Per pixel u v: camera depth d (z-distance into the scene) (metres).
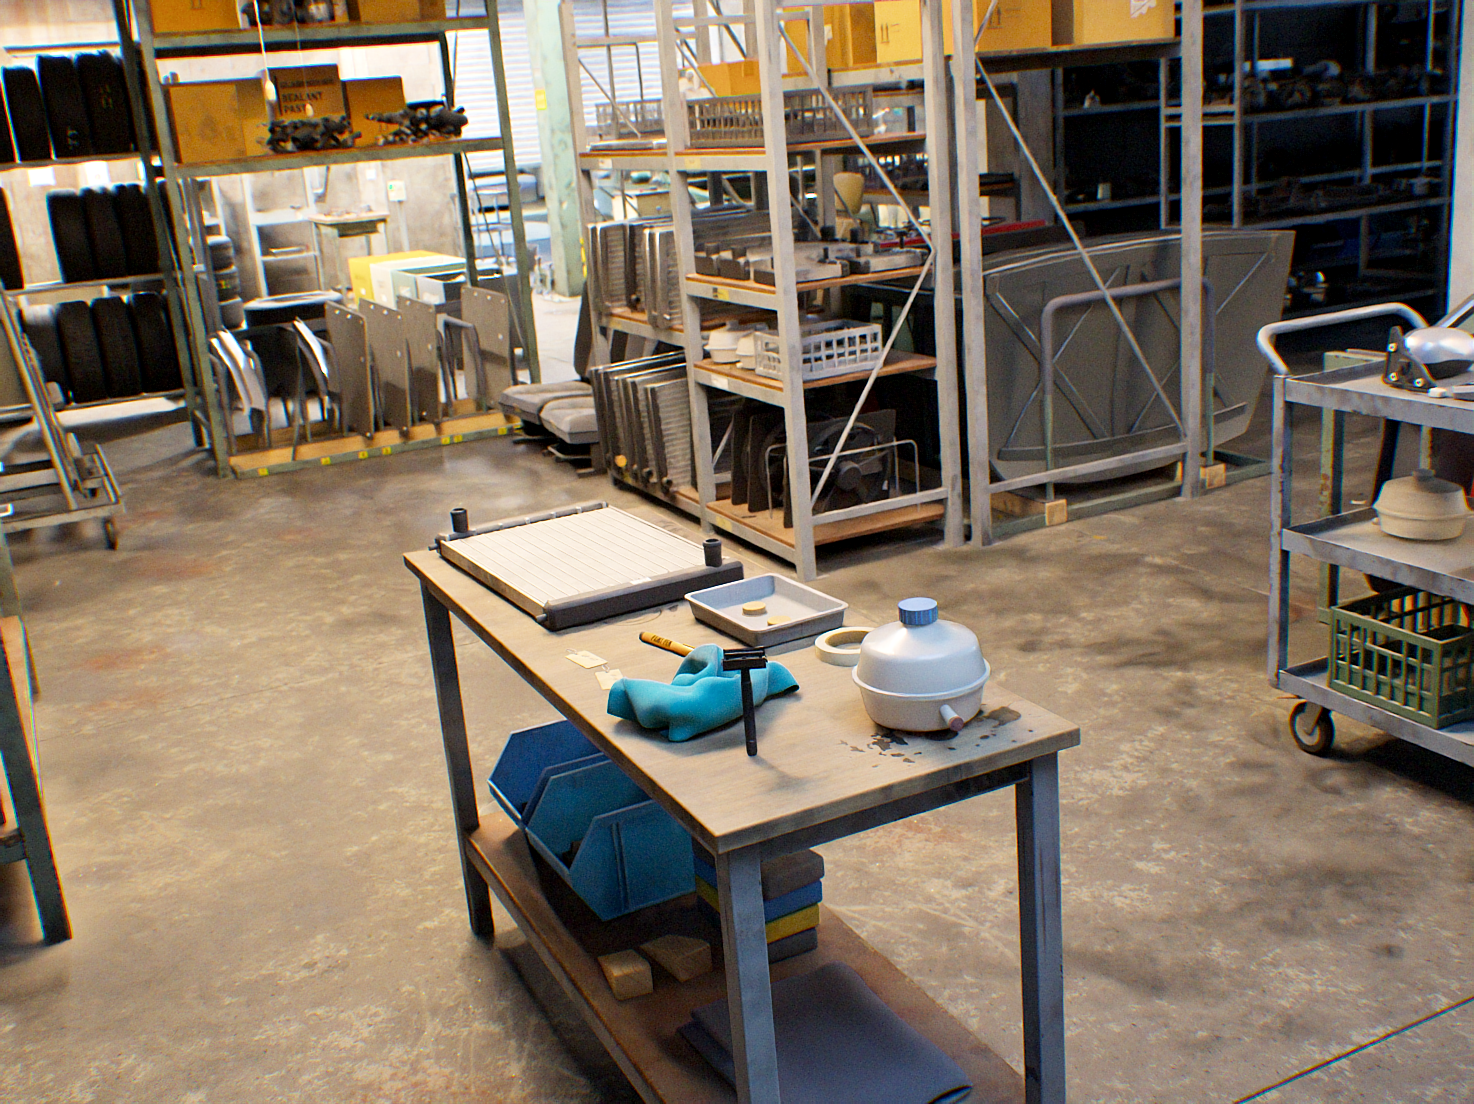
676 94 5.370
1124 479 6.084
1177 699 3.937
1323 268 11.512
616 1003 2.381
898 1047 2.166
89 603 5.593
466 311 8.510
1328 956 2.764
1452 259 6.509
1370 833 3.184
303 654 4.844
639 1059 2.236
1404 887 2.969
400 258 12.608
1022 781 1.890
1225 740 3.676
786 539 5.222
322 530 6.347
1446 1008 2.589
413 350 8.173
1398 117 11.676
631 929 2.592
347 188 15.739
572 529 2.839
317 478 7.320
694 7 6.373
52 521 6.156
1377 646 3.508
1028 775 1.892
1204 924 2.901
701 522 5.839
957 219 6.745
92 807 3.841
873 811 1.798
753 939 1.756
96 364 9.000
